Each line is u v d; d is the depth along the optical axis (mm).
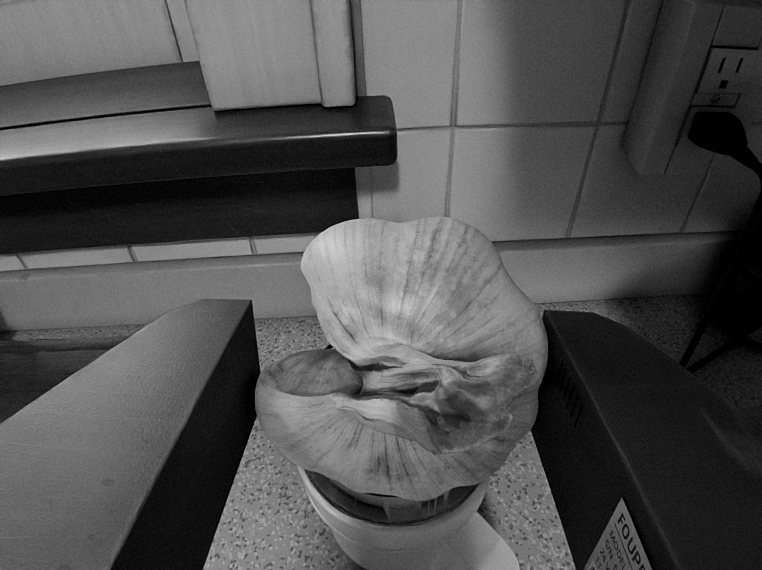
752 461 57
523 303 84
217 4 268
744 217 404
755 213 258
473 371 50
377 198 382
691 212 400
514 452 351
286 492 337
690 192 384
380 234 82
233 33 280
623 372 75
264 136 288
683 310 443
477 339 76
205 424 70
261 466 353
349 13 270
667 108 288
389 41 298
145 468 56
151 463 57
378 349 75
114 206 365
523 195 384
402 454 79
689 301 451
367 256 79
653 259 422
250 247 414
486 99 326
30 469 55
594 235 415
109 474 55
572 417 76
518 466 343
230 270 416
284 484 342
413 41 298
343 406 74
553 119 338
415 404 56
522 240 420
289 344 438
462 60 307
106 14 373
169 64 402
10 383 413
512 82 318
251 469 351
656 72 291
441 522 204
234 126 299
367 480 82
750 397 369
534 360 80
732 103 285
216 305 92
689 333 422
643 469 57
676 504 52
